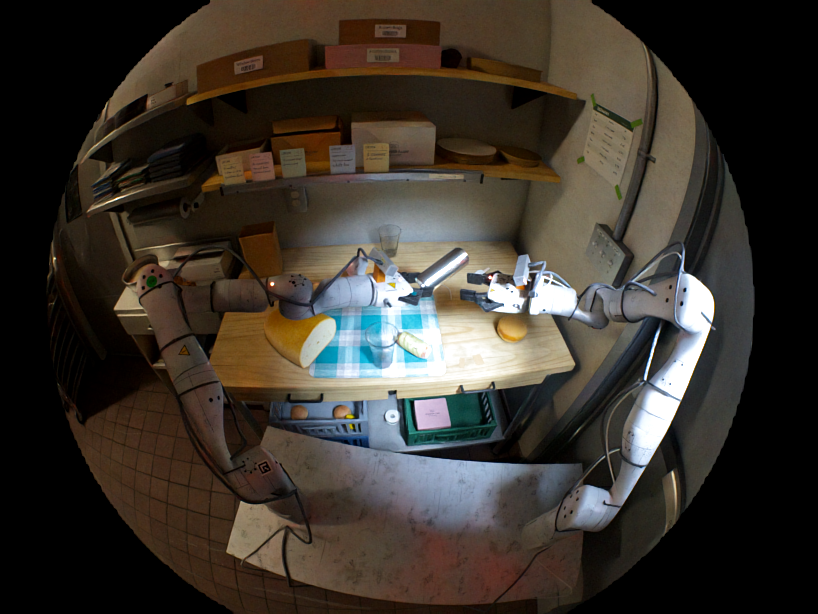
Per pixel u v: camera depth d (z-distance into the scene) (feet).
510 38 3.014
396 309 3.909
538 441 4.453
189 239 4.532
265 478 1.651
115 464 4.284
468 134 3.961
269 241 3.966
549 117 3.617
